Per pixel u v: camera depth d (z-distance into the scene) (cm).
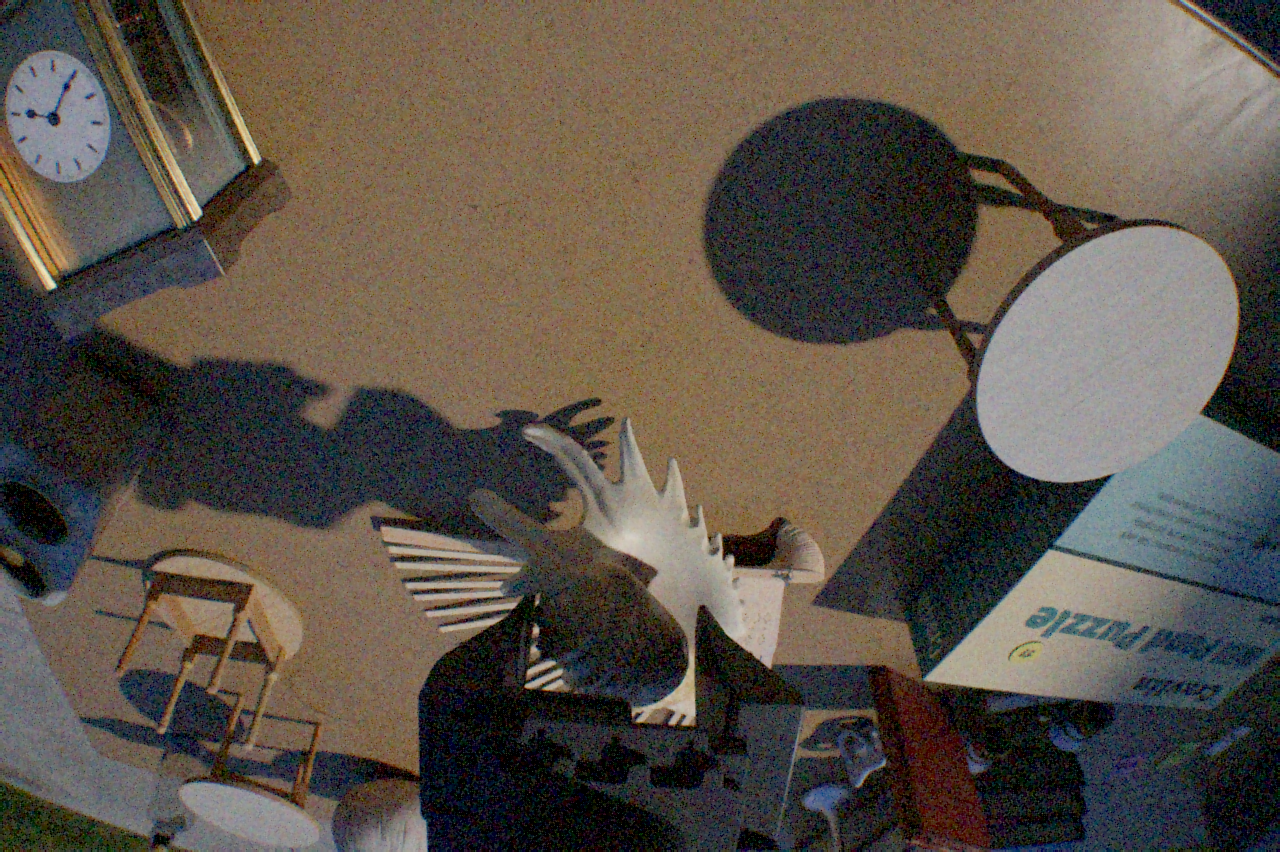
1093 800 62.4
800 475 35.1
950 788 40.1
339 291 29.0
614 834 18.3
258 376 31.4
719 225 27.7
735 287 29.3
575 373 31.6
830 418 33.1
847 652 43.7
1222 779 64.6
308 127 25.0
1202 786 64.9
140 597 41.1
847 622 41.9
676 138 25.7
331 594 40.2
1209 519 30.7
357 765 52.9
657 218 27.5
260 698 39.6
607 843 17.9
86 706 50.7
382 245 27.9
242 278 28.5
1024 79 24.0
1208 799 68.0
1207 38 22.4
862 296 29.5
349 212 27.1
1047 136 25.3
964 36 23.3
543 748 20.0
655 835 18.8
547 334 30.4
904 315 30.0
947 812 38.3
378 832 47.8
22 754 228.3
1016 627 34.8
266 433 33.3
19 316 29.0
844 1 22.7
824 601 40.7
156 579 38.4
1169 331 21.6
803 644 43.0
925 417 33.1
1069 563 32.0
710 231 27.9
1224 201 26.4
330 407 32.5
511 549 36.2
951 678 37.2
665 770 20.2
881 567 39.1
